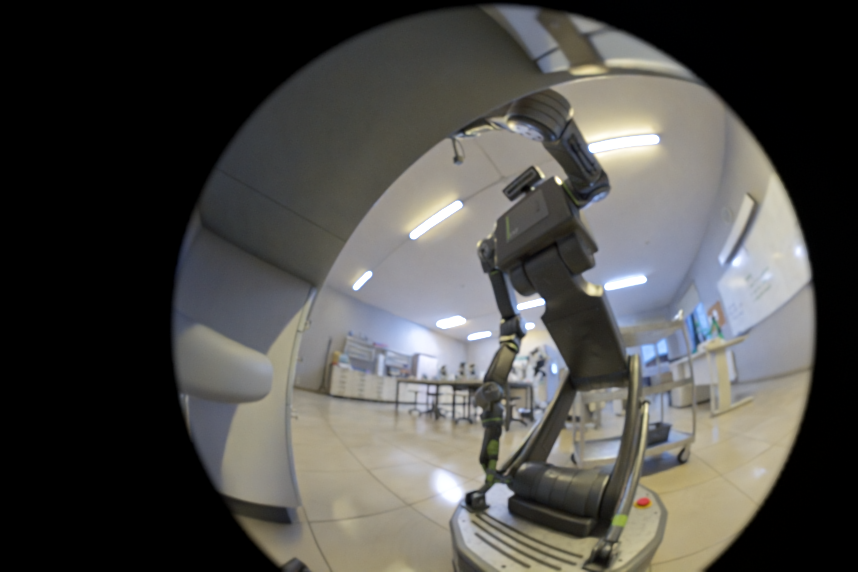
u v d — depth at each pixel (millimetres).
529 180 573
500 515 289
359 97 61
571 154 232
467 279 4423
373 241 2994
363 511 376
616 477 234
